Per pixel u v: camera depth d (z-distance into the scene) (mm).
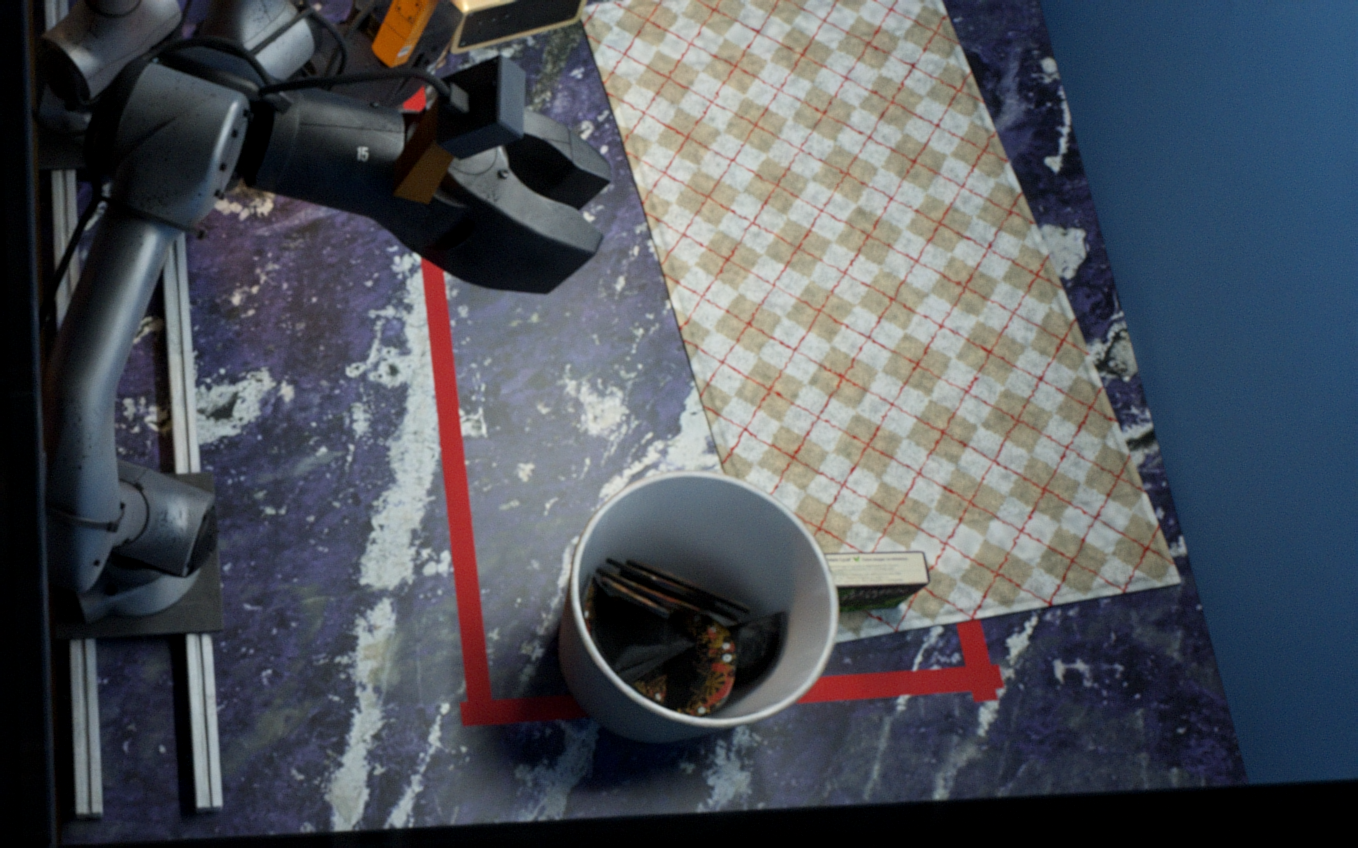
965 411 1566
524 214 1082
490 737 1476
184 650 1505
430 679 1493
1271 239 1391
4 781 638
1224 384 1459
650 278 1620
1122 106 1585
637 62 1695
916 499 1539
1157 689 1482
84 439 1000
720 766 1465
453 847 621
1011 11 1714
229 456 1565
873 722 1476
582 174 1118
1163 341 1541
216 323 1610
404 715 1483
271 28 1330
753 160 1656
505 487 1552
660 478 1373
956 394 1572
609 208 1645
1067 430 1559
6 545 669
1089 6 1630
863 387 1576
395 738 1476
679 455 1560
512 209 1080
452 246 1129
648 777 1462
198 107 992
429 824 1452
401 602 1517
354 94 1474
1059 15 1682
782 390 1576
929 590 1510
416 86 1571
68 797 1463
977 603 1506
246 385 1589
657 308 1609
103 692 1493
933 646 1498
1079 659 1492
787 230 1630
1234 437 1450
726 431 1563
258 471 1560
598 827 623
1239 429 1443
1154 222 1546
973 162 1652
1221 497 1471
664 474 1374
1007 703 1480
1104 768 1460
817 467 1550
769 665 1395
